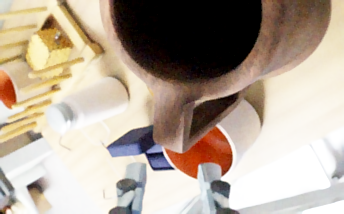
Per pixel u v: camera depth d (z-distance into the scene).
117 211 0.153
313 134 0.316
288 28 0.138
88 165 0.538
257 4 0.289
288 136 0.332
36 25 0.446
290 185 1.325
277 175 1.342
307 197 0.364
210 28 0.287
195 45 0.250
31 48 0.441
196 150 0.357
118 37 0.179
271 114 0.334
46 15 0.431
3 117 0.998
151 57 0.191
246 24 0.302
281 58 0.163
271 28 0.130
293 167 1.289
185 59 0.215
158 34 0.213
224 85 0.155
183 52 0.223
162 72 0.182
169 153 0.325
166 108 0.181
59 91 0.464
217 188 0.176
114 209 0.154
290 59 0.196
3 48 0.432
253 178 1.411
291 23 0.141
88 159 0.531
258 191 1.423
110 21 0.176
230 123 0.287
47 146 2.160
